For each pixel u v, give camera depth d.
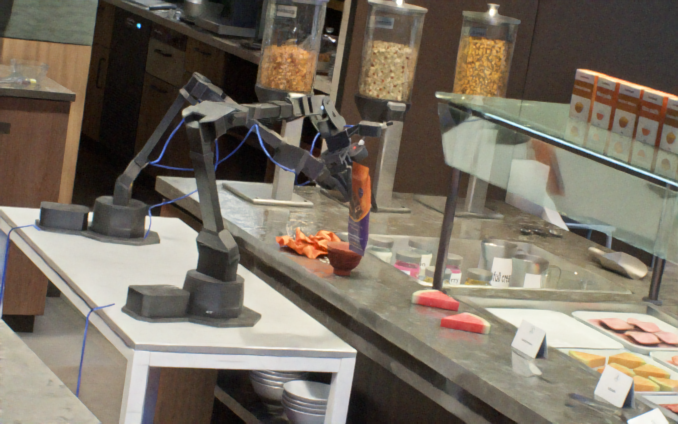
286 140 4.469
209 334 3.745
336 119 4.001
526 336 3.806
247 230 4.576
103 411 5.991
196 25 9.395
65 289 4.063
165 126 4.458
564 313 4.325
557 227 5.288
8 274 6.606
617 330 4.240
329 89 7.796
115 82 10.207
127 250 4.376
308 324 3.950
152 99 9.693
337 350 3.779
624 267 4.802
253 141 8.651
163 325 3.759
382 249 4.688
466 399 3.632
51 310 7.115
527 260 4.743
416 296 4.073
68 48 7.124
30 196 6.576
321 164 4.479
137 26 9.951
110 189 9.660
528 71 8.044
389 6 5.016
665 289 4.656
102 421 5.889
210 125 3.737
